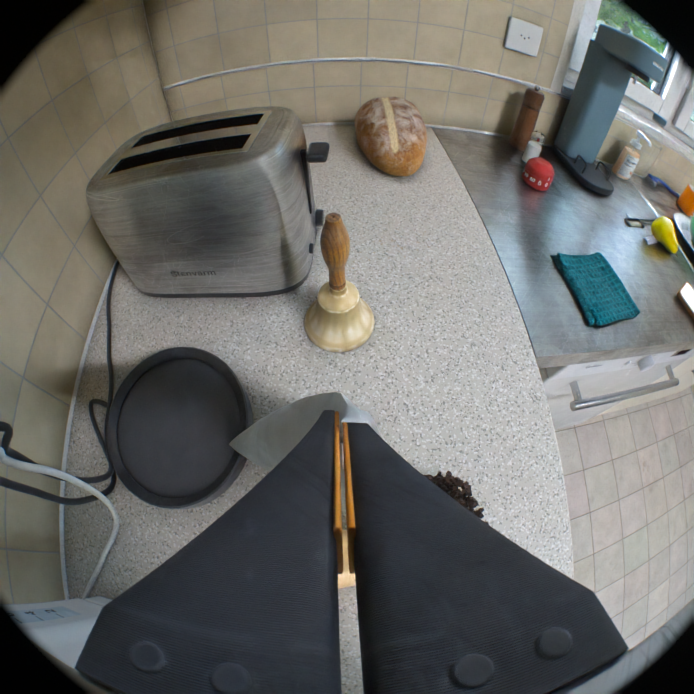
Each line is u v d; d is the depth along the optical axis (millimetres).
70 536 246
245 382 353
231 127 280
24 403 235
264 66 494
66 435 304
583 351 378
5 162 164
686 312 425
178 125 298
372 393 350
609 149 638
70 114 248
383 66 519
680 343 395
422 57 496
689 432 1169
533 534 274
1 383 201
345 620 238
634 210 572
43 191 246
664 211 614
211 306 400
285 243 335
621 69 351
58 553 225
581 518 1035
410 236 462
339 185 521
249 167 249
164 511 280
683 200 614
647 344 386
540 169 510
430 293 414
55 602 142
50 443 270
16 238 215
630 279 451
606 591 847
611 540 965
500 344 381
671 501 999
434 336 384
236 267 349
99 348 369
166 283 370
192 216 280
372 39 459
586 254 469
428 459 317
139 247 312
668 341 390
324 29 433
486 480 305
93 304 386
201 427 311
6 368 210
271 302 403
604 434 1206
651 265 477
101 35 226
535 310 407
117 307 401
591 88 432
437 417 338
